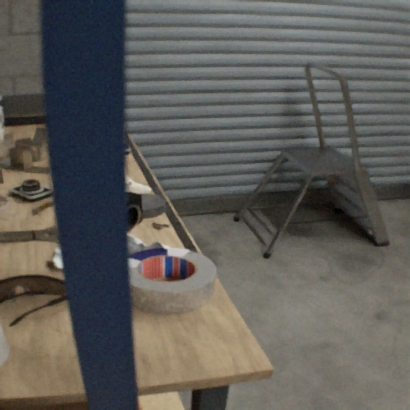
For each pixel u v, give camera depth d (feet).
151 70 7.732
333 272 7.666
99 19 0.753
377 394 5.305
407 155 9.751
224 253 8.098
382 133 9.299
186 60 7.744
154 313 2.538
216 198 9.248
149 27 7.370
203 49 7.705
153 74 7.752
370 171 9.713
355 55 8.342
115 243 0.986
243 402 5.213
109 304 1.066
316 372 5.667
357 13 7.894
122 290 1.053
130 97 7.898
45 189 3.721
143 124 8.178
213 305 2.617
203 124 8.405
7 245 3.080
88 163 0.883
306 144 9.057
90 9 0.741
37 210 3.453
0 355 1.985
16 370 2.098
